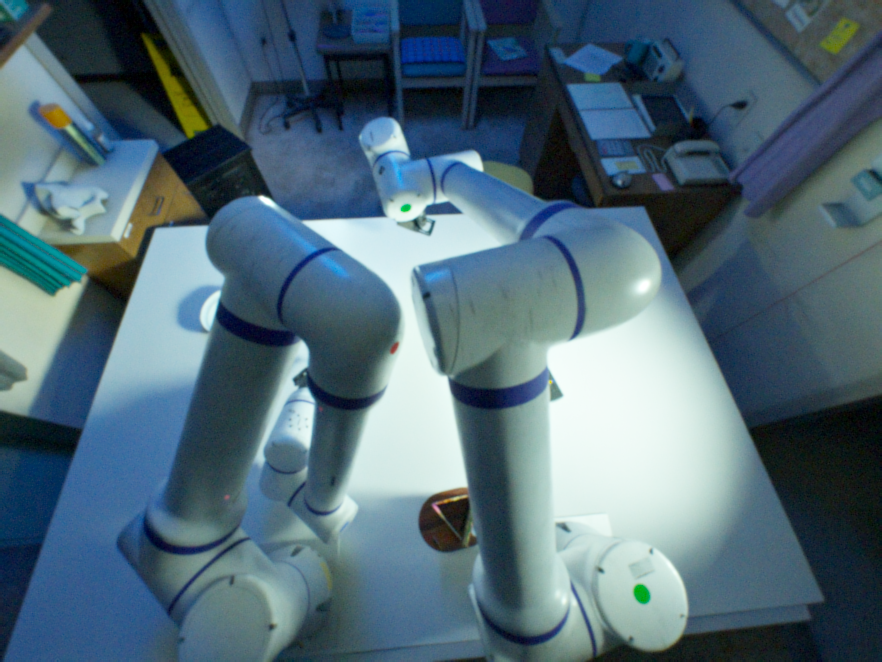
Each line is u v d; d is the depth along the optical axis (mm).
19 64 1120
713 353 1660
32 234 1022
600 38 2442
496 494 413
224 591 567
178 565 578
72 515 869
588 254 327
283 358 472
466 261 328
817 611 1423
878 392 1051
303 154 2619
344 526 772
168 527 551
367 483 914
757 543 865
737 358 1535
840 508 1597
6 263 1032
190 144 1745
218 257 415
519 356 333
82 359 1288
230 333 429
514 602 504
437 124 2803
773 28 1289
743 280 1486
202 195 1716
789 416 1317
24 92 1132
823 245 1184
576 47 1930
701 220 1607
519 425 366
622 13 2182
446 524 873
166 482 602
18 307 1085
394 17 2204
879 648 1371
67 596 796
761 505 904
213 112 2412
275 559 753
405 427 980
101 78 2979
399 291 1181
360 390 421
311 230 426
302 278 372
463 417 387
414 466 935
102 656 750
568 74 1807
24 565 1451
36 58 1172
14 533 1070
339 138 2708
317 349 386
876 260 1047
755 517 891
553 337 340
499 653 541
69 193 1138
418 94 2983
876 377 1054
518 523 428
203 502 548
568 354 1087
